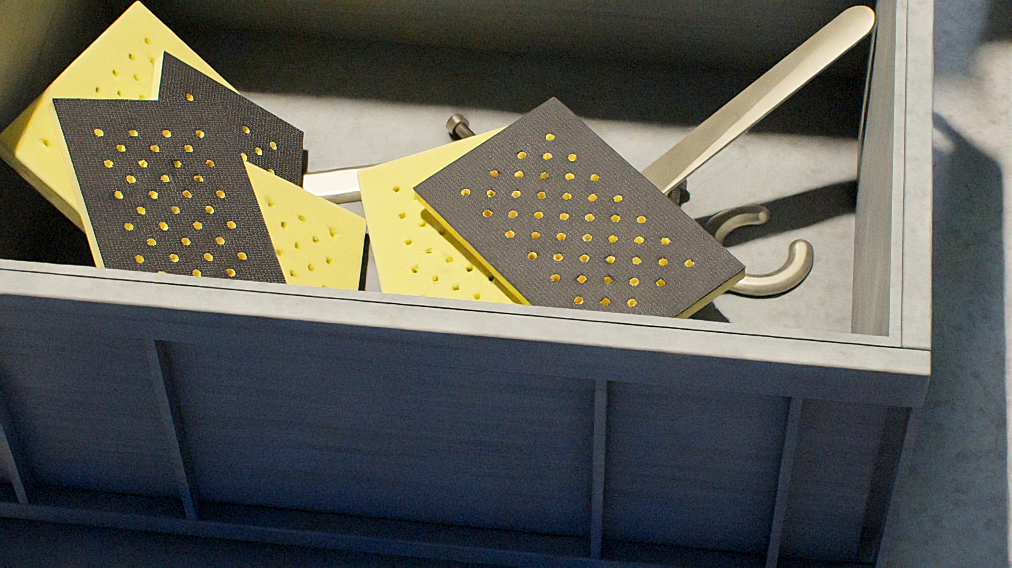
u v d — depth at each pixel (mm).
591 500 910
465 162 1023
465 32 1102
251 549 955
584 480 899
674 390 842
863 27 1001
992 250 1045
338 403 876
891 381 803
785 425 851
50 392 895
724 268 972
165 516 942
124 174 960
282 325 820
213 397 884
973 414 991
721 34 1082
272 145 1050
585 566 931
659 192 1001
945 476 972
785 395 817
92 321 833
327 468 915
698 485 892
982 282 1034
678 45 1091
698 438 866
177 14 1116
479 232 997
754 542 921
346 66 1105
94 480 944
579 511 918
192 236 958
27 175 955
